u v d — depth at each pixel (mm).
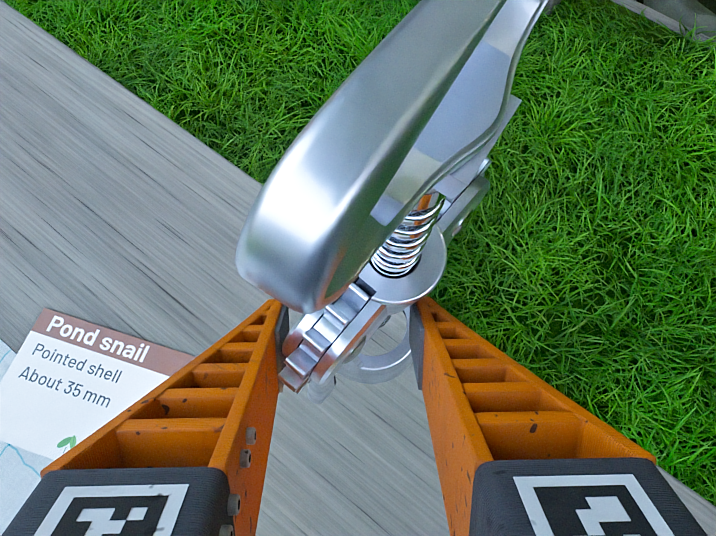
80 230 354
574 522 64
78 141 380
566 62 1355
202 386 102
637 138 1253
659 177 1216
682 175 1230
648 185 1217
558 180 1234
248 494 88
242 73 1332
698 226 1167
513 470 72
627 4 1451
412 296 116
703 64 1352
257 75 1343
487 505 68
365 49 1330
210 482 71
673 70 1346
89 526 64
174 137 381
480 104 61
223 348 111
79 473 72
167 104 1333
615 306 1096
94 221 356
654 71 1356
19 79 402
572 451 86
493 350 108
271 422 114
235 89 1314
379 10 1425
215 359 109
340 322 111
